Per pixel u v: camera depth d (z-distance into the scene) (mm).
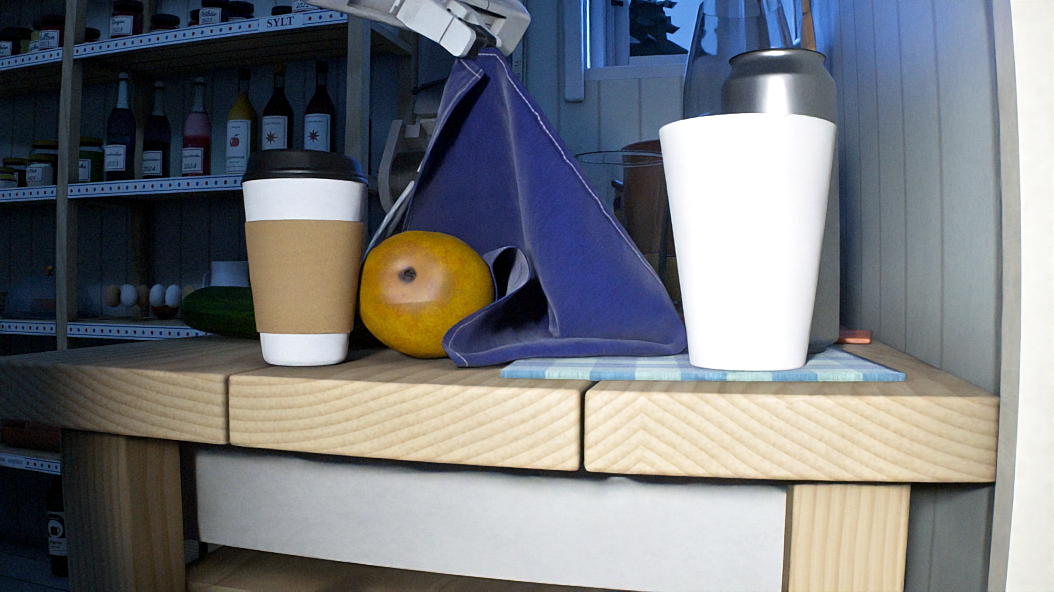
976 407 295
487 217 538
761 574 421
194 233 2195
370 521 478
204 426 381
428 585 485
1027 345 246
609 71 1907
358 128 1718
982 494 326
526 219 465
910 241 485
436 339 434
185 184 1829
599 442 333
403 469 473
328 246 408
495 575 459
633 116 1893
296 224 401
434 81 784
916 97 459
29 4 2366
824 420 310
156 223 2228
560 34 1936
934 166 421
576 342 428
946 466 298
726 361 372
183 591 473
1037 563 244
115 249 2267
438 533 467
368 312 435
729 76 462
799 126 355
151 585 444
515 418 342
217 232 2176
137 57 2008
